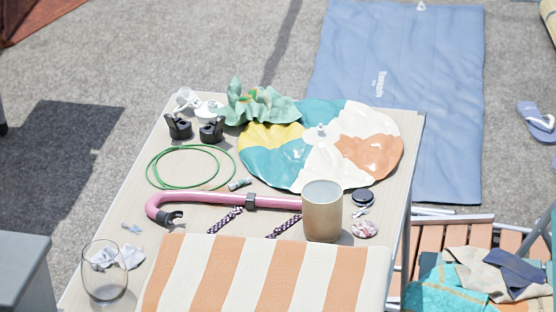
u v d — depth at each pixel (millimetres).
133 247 2251
